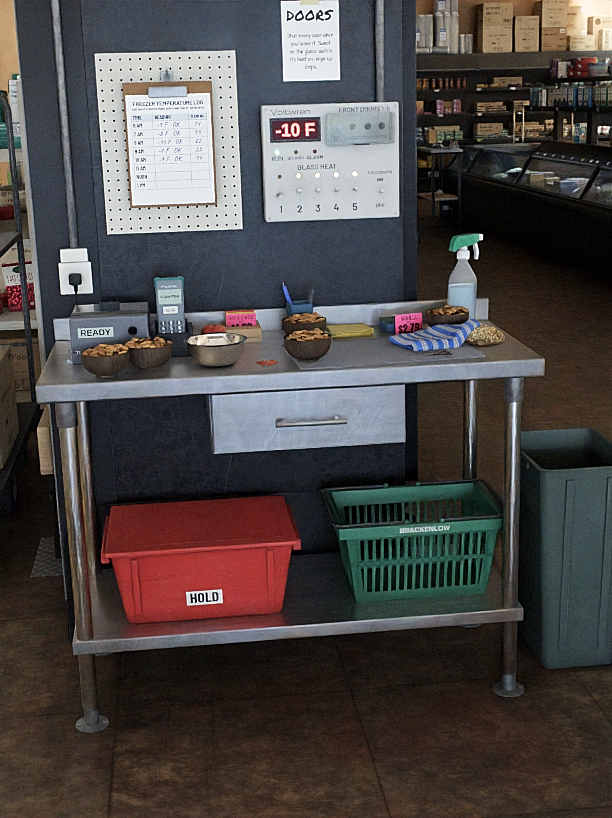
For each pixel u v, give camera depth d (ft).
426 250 38.570
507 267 34.379
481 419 18.552
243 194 10.410
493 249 38.358
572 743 9.305
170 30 9.992
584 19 57.992
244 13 10.029
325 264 10.655
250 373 9.018
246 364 9.326
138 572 9.601
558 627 10.366
